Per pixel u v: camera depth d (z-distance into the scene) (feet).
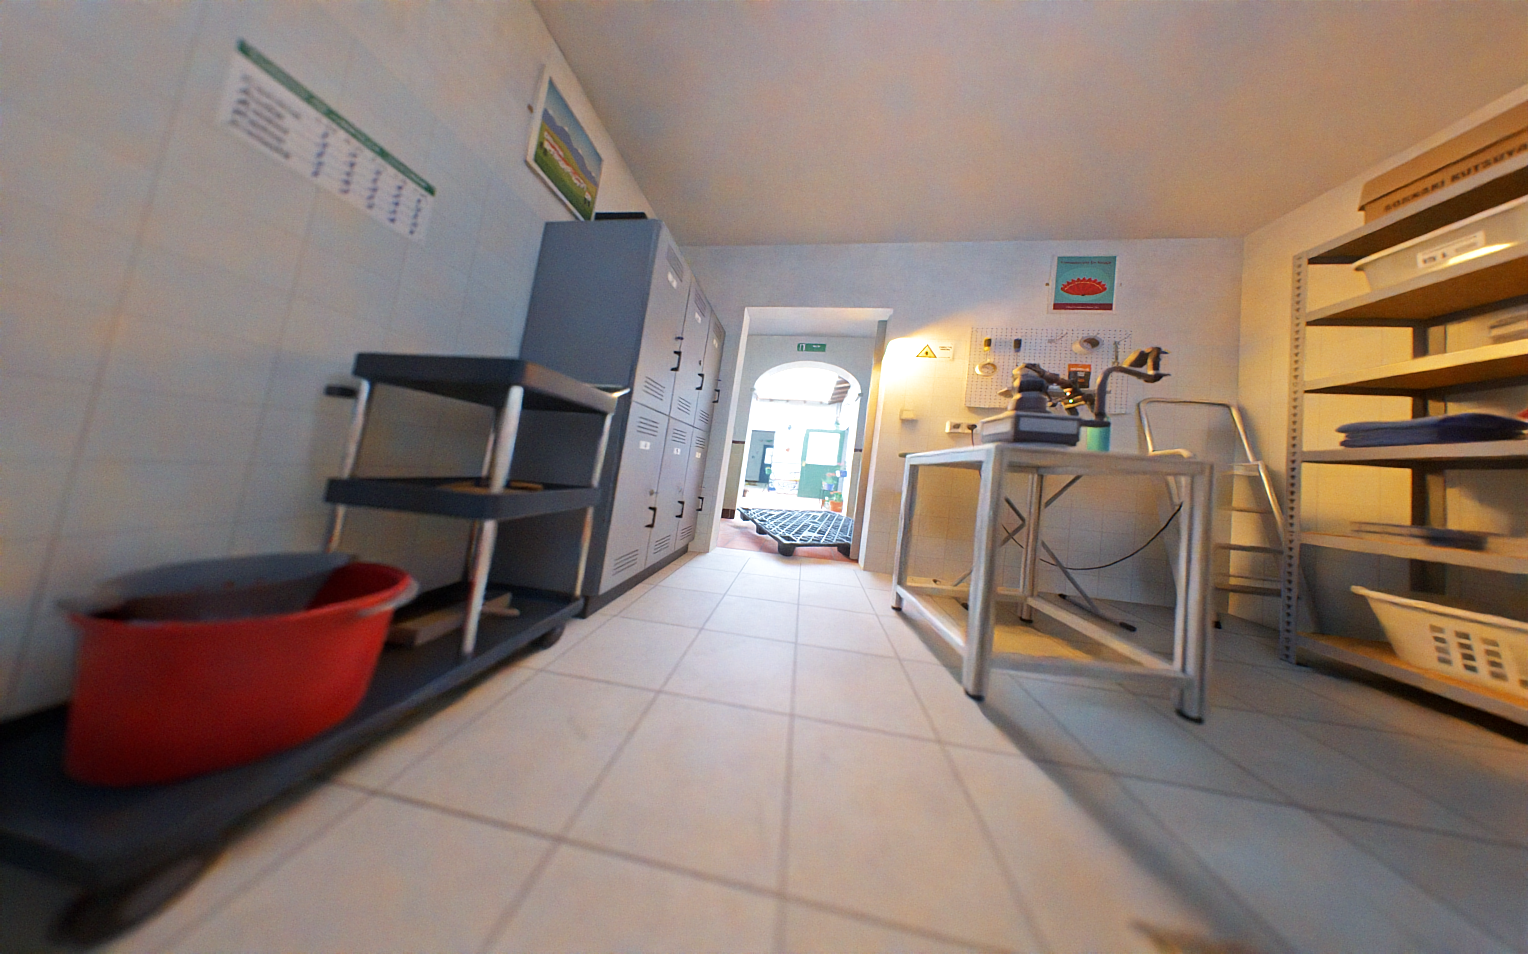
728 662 2.833
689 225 6.419
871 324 9.915
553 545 3.495
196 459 1.858
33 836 1.024
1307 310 4.799
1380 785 2.070
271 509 2.144
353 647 1.587
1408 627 3.074
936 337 6.194
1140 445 5.568
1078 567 5.534
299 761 1.339
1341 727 2.610
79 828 1.113
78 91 1.461
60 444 1.516
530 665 2.584
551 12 3.485
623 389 3.344
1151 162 4.537
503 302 3.496
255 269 1.968
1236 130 4.073
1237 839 1.661
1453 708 3.008
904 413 6.053
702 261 6.961
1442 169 3.217
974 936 1.225
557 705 2.194
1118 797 1.843
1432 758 2.345
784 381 36.068
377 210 2.443
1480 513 3.374
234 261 1.895
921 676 2.851
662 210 6.092
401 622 2.515
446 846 1.373
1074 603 5.049
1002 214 5.587
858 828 1.571
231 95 1.812
